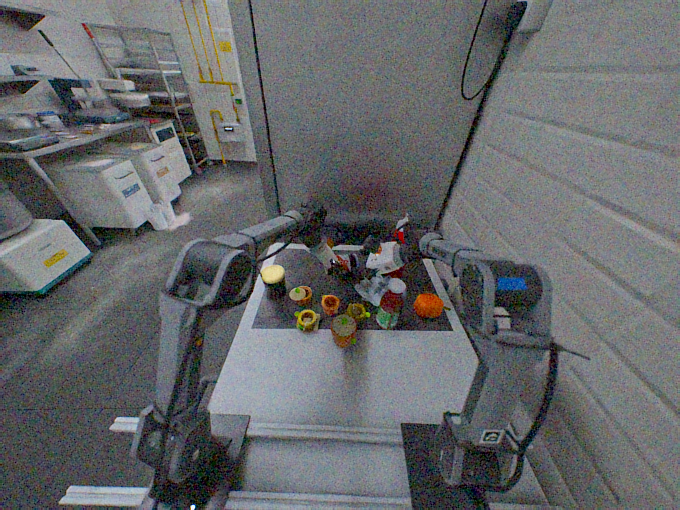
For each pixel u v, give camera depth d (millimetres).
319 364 591
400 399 538
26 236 1569
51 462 1024
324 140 828
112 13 2826
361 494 416
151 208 2288
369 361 604
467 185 874
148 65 3140
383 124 799
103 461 1033
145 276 1897
